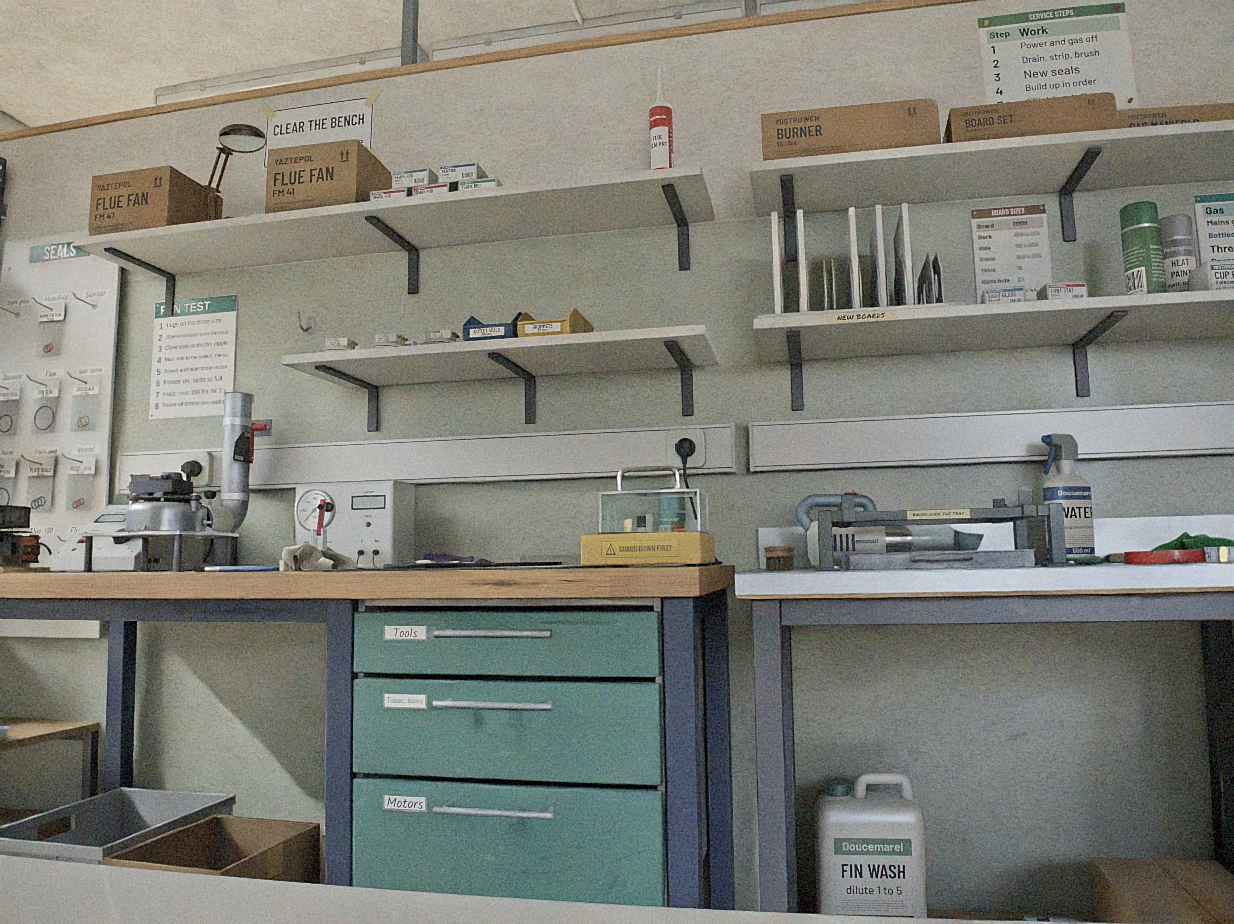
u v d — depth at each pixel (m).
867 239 1.866
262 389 2.126
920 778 1.725
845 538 1.638
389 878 1.349
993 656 1.723
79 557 1.850
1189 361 1.708
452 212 1.862
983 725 1.713
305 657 2.024
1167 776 1.634
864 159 1.644
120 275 2.225
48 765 2.137
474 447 1.953
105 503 2.150
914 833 1.524
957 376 1.797
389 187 2.052
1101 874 1.415
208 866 1.764
